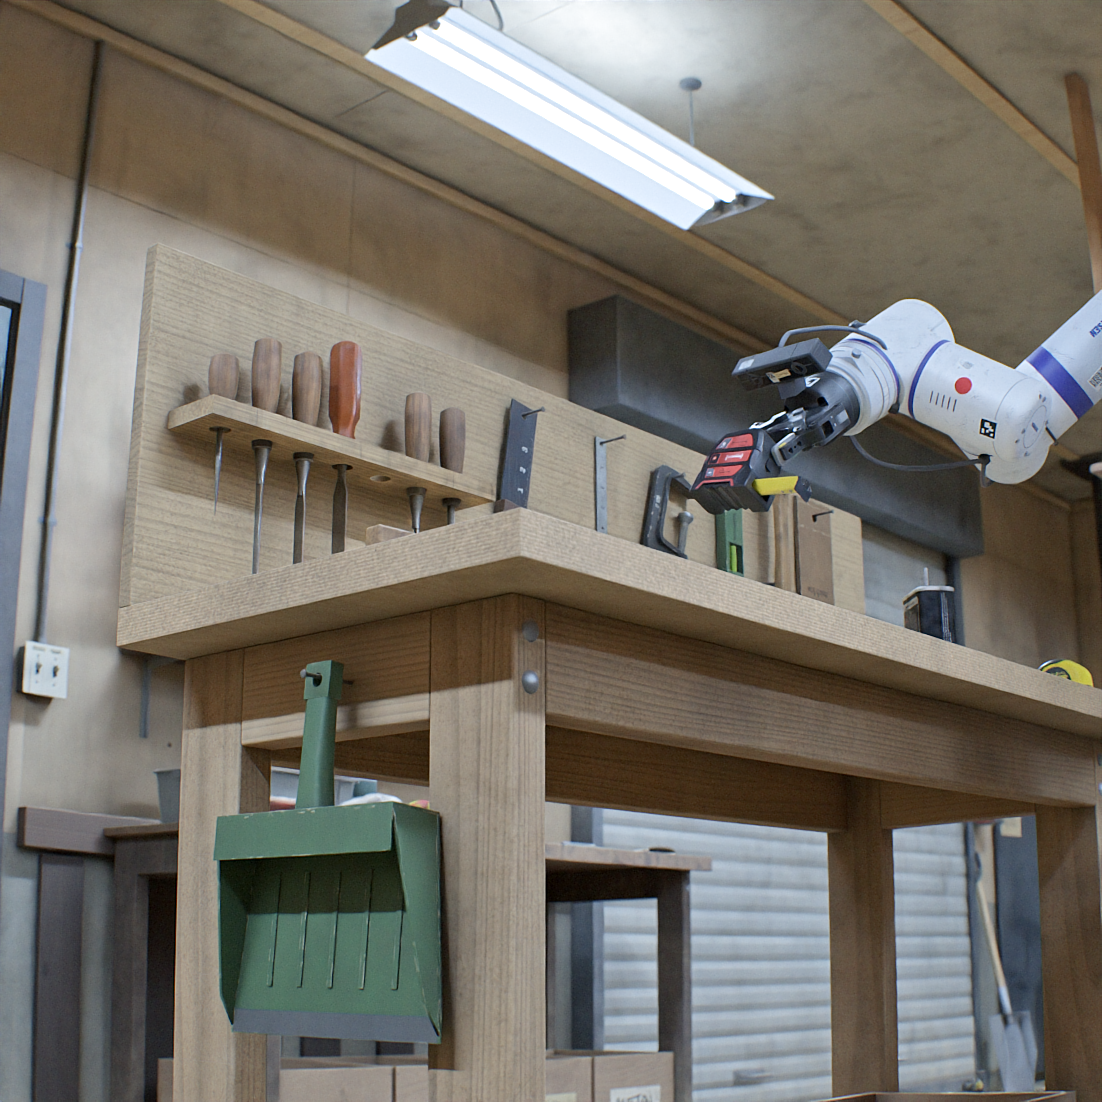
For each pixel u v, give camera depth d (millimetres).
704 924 5260
